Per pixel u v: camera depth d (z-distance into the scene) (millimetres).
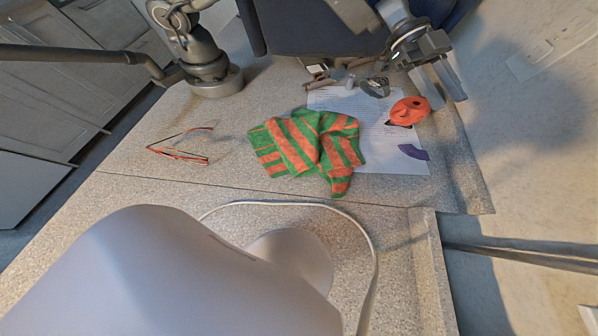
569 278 188
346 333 238
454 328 204
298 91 506
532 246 222
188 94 513
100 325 61
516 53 277
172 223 95
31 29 1060
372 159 379
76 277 69
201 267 78
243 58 606
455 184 335
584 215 185
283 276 92
